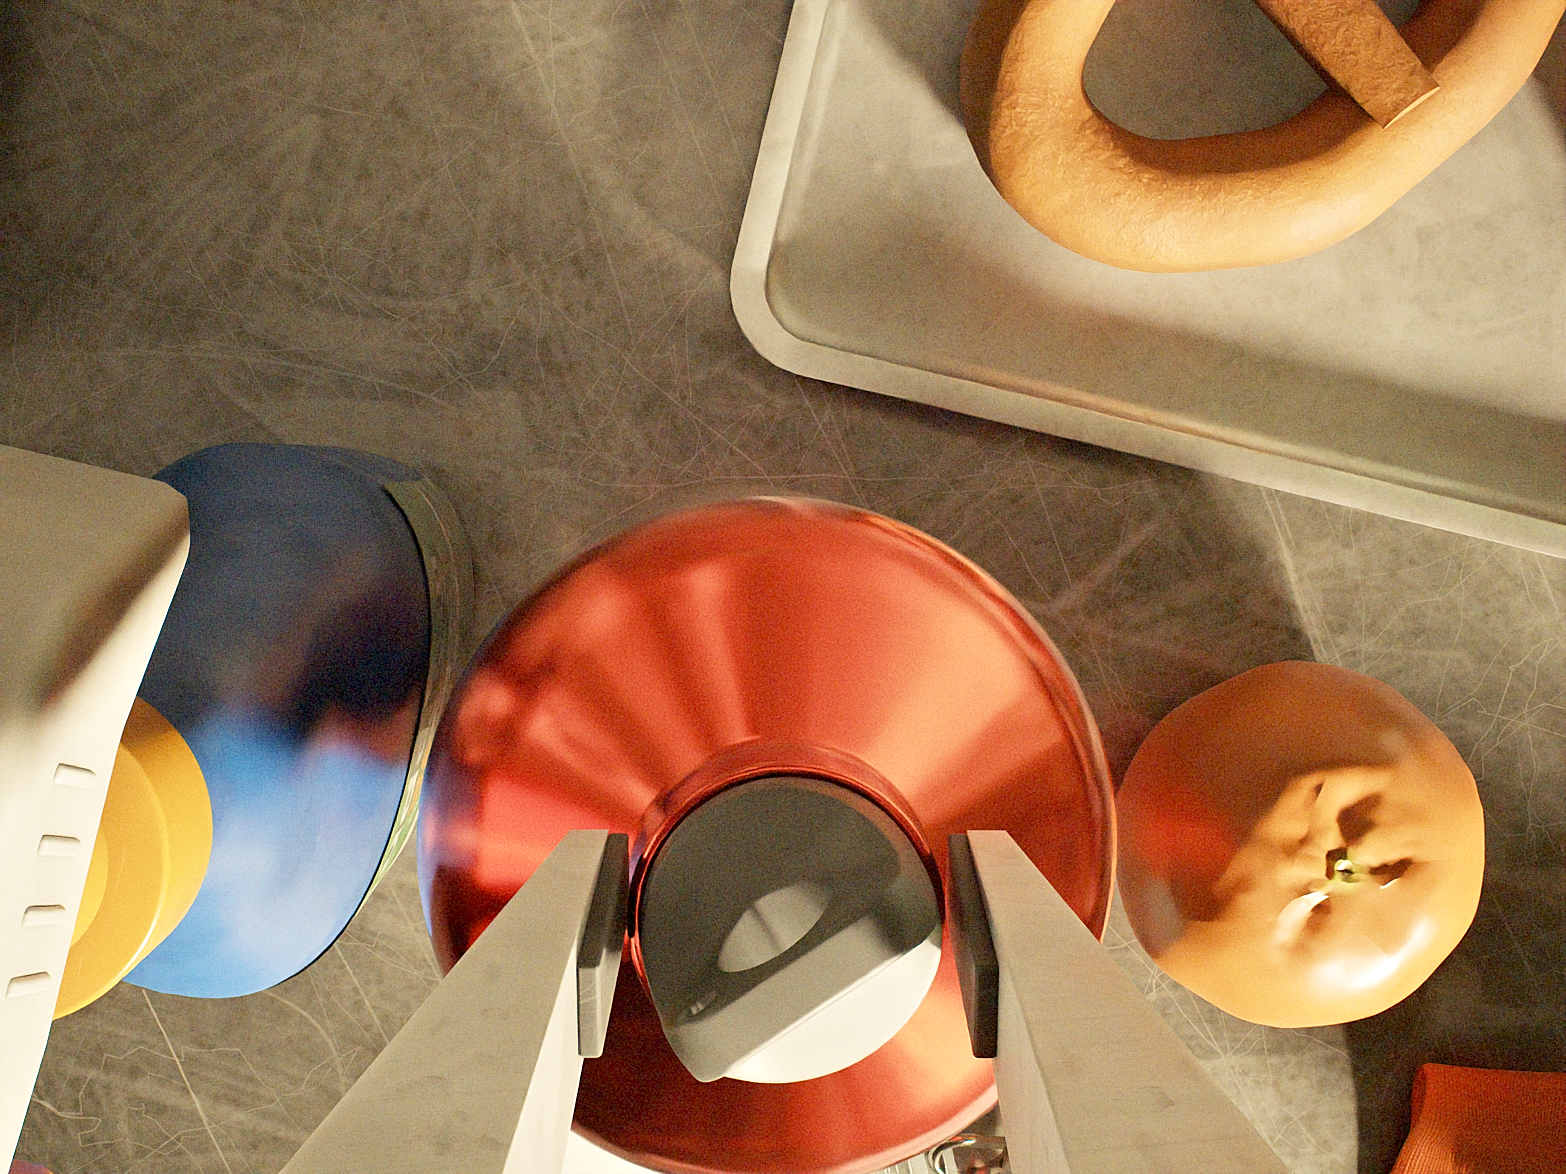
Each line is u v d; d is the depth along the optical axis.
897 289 0.374
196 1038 0.378
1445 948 0.345
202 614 0.251
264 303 0.370
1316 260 0.377
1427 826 0.336
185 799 0.204
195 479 0.281
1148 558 0.381
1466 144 0.378
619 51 0.370
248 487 0.280
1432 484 0.380
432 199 0.370
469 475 0.374
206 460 0.286
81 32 0.365
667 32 0.371
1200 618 0.383
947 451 0.378
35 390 0.369
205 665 0.243
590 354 0.374
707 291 0.374
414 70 0.369
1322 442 0.380
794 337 0.361
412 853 0.378
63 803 0.168
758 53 0.372
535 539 0.375
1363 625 0.384
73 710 0.164
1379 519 0.383
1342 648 0.384
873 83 0.371
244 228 0.369
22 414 0.369
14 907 0.160
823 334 0.373
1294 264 0.377
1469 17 0.352
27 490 0.177
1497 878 0.389
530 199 0.371
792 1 0.371
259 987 0.292
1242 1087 0.389
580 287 0.373
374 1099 0.138
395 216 0.370
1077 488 0.380
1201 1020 0.388
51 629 0.158
